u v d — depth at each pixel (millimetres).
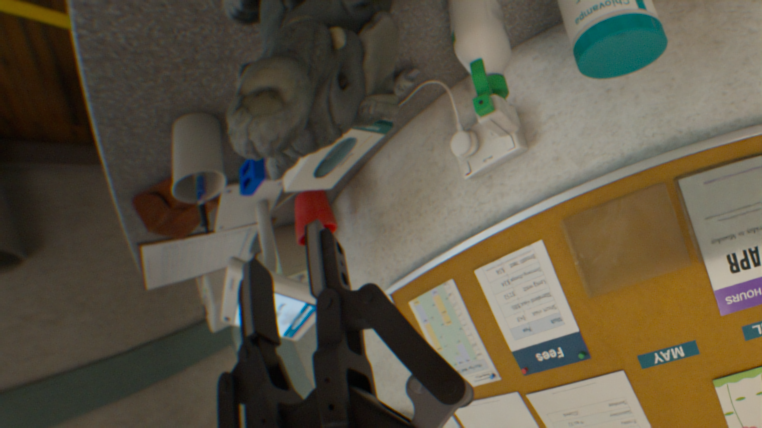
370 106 137
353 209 447
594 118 406
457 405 93
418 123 399
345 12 72
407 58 247
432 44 254
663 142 416
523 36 345
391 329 82
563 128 410
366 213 451
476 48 210
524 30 332
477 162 395
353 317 78
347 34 77
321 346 64
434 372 87
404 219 456
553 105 399
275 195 232
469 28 192
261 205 204
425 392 88
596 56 268
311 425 55
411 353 84
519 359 516
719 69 378
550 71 381
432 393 84
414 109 370
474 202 447
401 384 579
